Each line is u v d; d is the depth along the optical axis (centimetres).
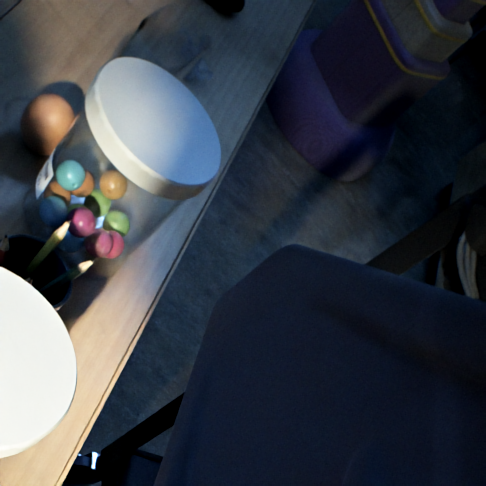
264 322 6.0
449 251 87.3
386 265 88.2
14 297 37.2
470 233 75.3
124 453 136.9
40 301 38.1
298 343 5.4
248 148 241.4
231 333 6.5
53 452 51.4
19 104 61.2
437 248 81.7
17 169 58.6
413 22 227.2
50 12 67.6
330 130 249.2
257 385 5.7
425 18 224.1
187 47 75.8
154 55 74.8
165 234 66.3
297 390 5.2
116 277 60.9
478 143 363.3
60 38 67.1
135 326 60.2
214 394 6.3
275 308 6.0
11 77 61.7
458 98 368.4
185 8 81.3
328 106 246.8
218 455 5.7
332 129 249.0
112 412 170.1
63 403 36.8
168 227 66.9
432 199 310.2
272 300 6.1
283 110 252.9
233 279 213.2
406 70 232.5
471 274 75.5
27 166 59.3
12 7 64.9
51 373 37.0
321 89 247.0
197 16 82.2
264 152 246.2
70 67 66.6
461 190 289.1
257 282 6.6
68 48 67.3
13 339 36.3
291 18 95.5
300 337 5.4
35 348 36.9
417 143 320.9
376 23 232.0
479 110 380.1
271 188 241.2
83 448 161.8
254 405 5.6
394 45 229.7
